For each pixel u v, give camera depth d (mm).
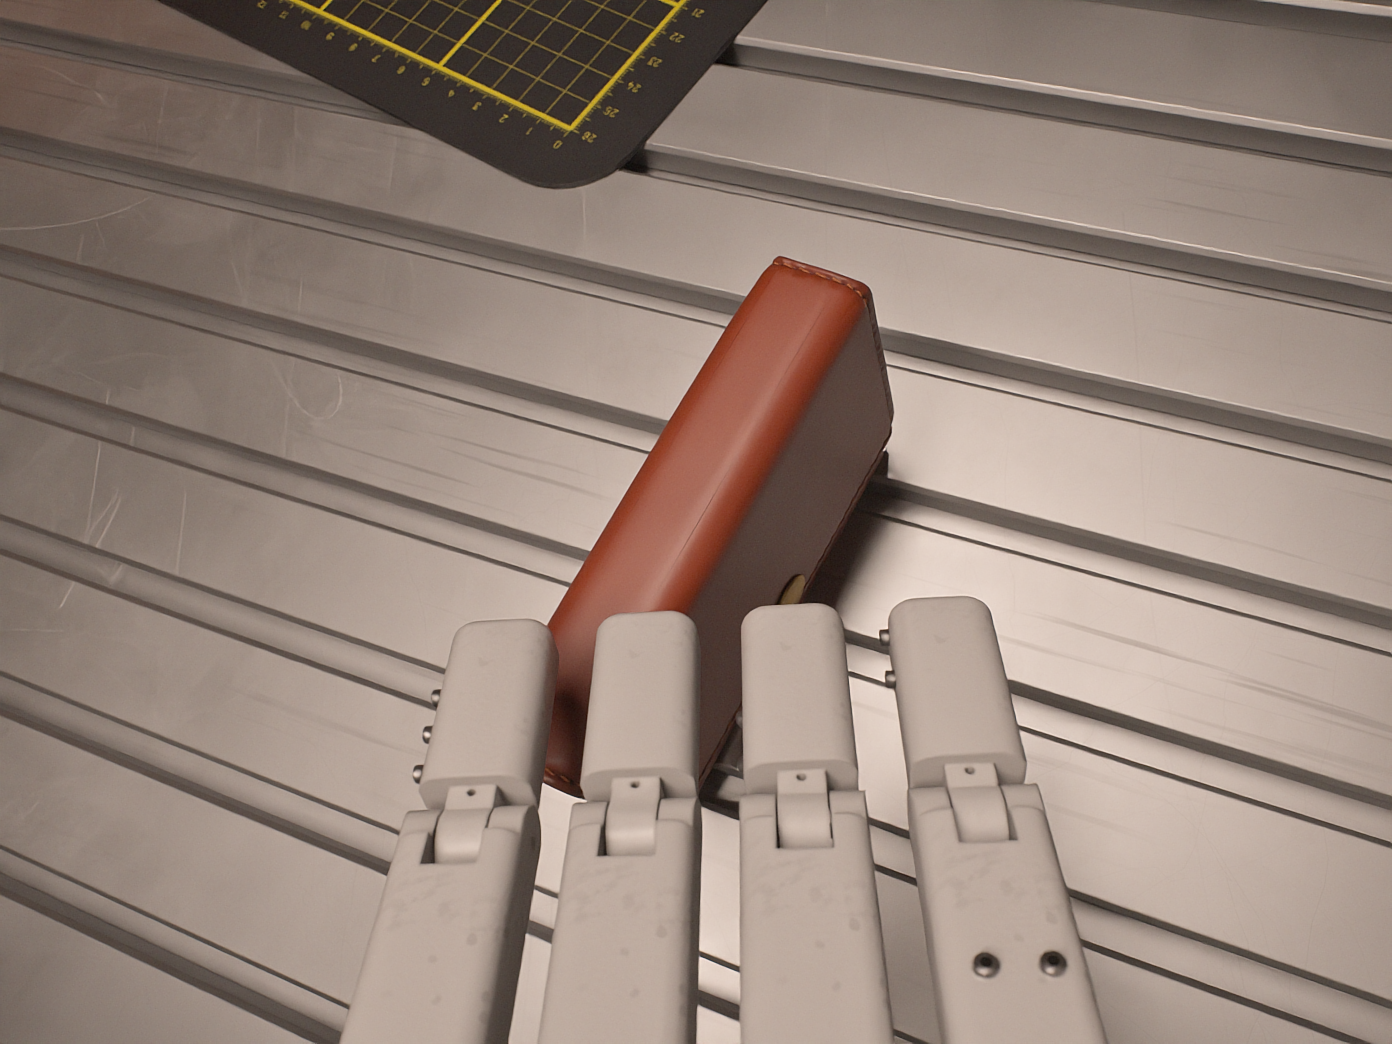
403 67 349
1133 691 254
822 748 145
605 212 322
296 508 310
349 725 287
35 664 310
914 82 323
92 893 299
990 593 267
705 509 191
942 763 145
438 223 331
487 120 337
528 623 165
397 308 325
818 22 328
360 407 316
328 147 348
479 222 329
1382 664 246
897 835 265
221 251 343
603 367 306
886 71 322
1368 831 247
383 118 364
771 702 151
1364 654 248
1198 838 242
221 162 355
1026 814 136
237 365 329
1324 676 248
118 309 344
